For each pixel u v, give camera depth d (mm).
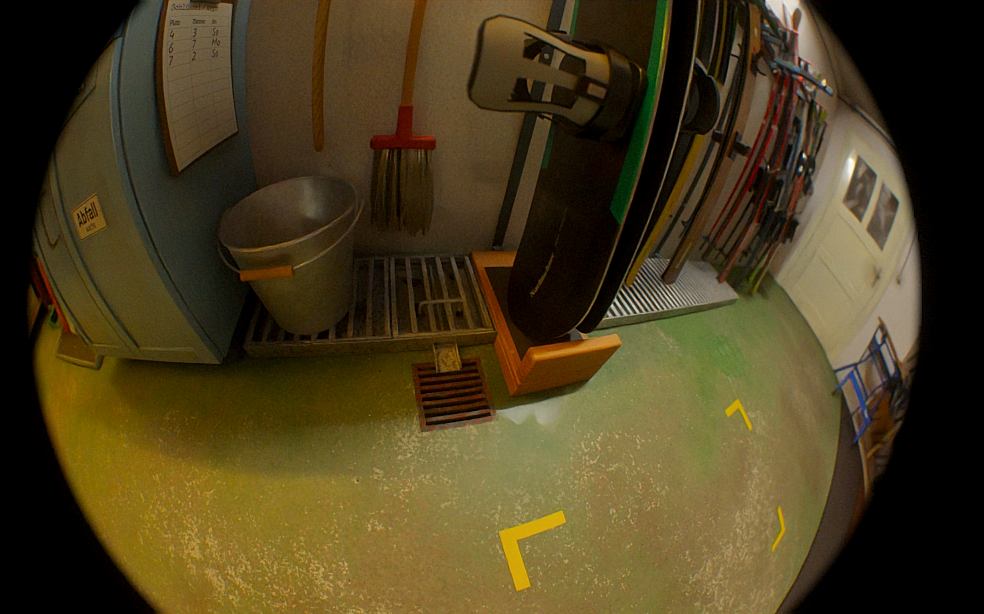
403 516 345
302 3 244
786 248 1466
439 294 692
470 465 430
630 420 530
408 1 317
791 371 737
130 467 156
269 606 142
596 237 384
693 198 877
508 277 704
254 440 360
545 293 533
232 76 257
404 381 526
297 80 376
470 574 287
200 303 311
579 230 425
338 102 448
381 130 526
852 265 653
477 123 566
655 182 310
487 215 768
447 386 536
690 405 571
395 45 389
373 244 744
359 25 332
